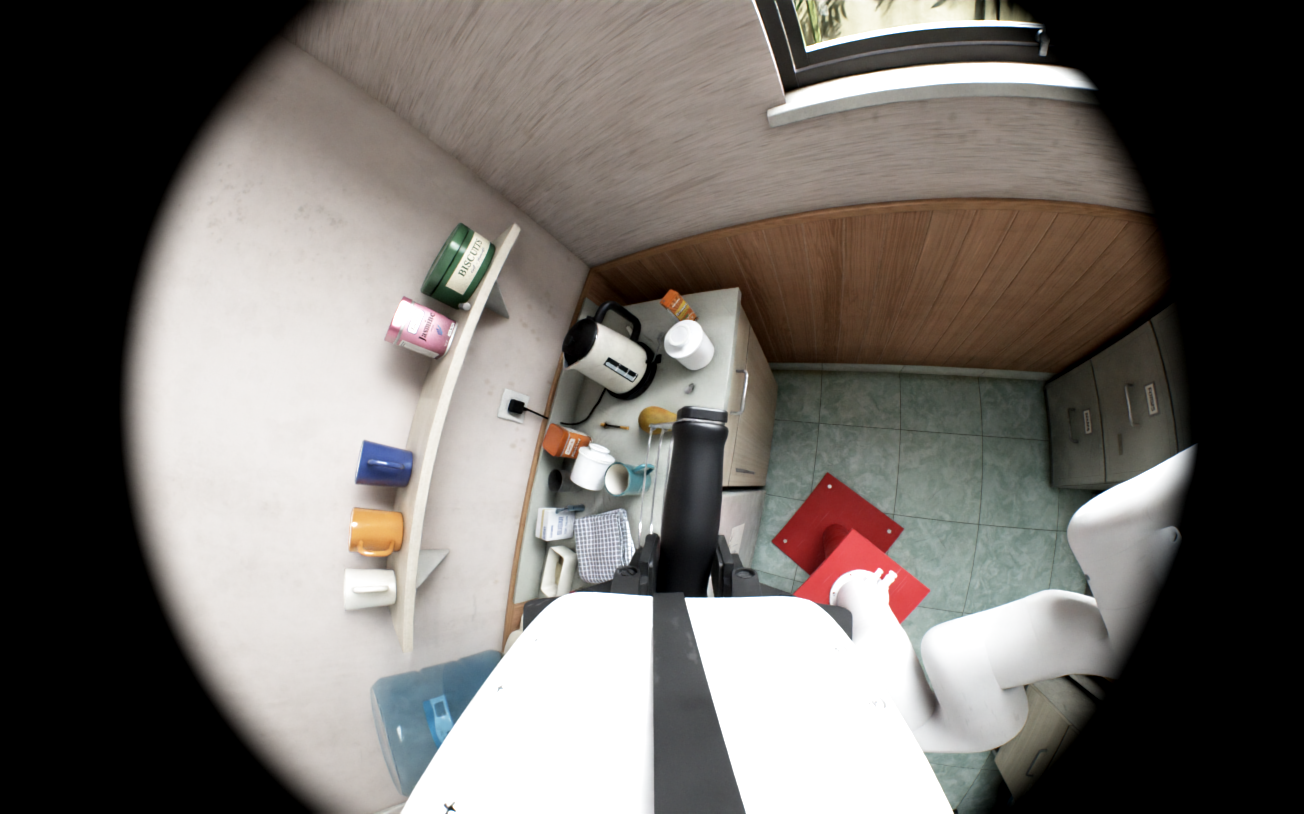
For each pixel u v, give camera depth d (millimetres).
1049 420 639
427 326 414
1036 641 90
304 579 287
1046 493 598
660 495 641
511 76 308
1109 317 284
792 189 478
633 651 55
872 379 1171
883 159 342
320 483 341
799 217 533
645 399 745
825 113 289
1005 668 101
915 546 879
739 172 474
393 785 260
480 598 625
